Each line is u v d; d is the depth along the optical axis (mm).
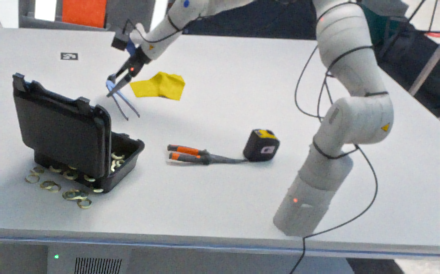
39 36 1874
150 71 1674
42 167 1232
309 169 964
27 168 1227
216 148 1325
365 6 4166
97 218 1093
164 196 1160
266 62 1763
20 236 1093
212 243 1093
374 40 4162
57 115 977
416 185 1228
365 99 856
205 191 1180
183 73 1671
